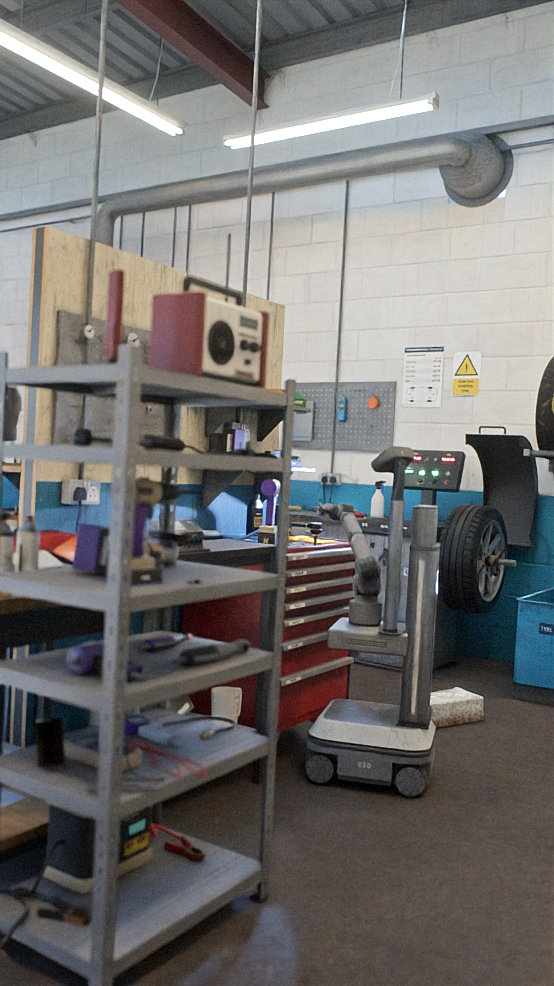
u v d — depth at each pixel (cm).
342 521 339.3
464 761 367.9
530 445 534.9
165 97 729.7
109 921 206.5
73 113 784.1
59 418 300.6
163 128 639.5
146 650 232.7
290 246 666.7
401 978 206.1
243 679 344.9
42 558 249.3
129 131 761.7
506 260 571.2
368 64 629.5
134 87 742.3
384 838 285.9
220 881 229.7
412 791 322.3
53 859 224.0
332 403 642.2
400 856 272.9
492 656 574.7
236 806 306.5
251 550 311.7
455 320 590.9
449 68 594.6
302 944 219.0
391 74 619.0
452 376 591.4
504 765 365.2
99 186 781.8
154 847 248.0
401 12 601.4
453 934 227.4
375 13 607.6
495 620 573.8
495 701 469.8
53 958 195.3
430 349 600.6
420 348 604.8
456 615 556.7
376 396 621.8
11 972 199.9
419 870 263.8
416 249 607.4
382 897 245.7
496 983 205.8
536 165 560.3
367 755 325.1
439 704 414.4
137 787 197.9
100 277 315.5
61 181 809.7
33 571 218.0
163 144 739.4
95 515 320.7
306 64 659.3
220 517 384.9
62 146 809.5
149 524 278.4
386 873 260.7
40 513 298.6
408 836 288.4
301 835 285.0
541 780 348.9
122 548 184.4
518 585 565.3
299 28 636.6
